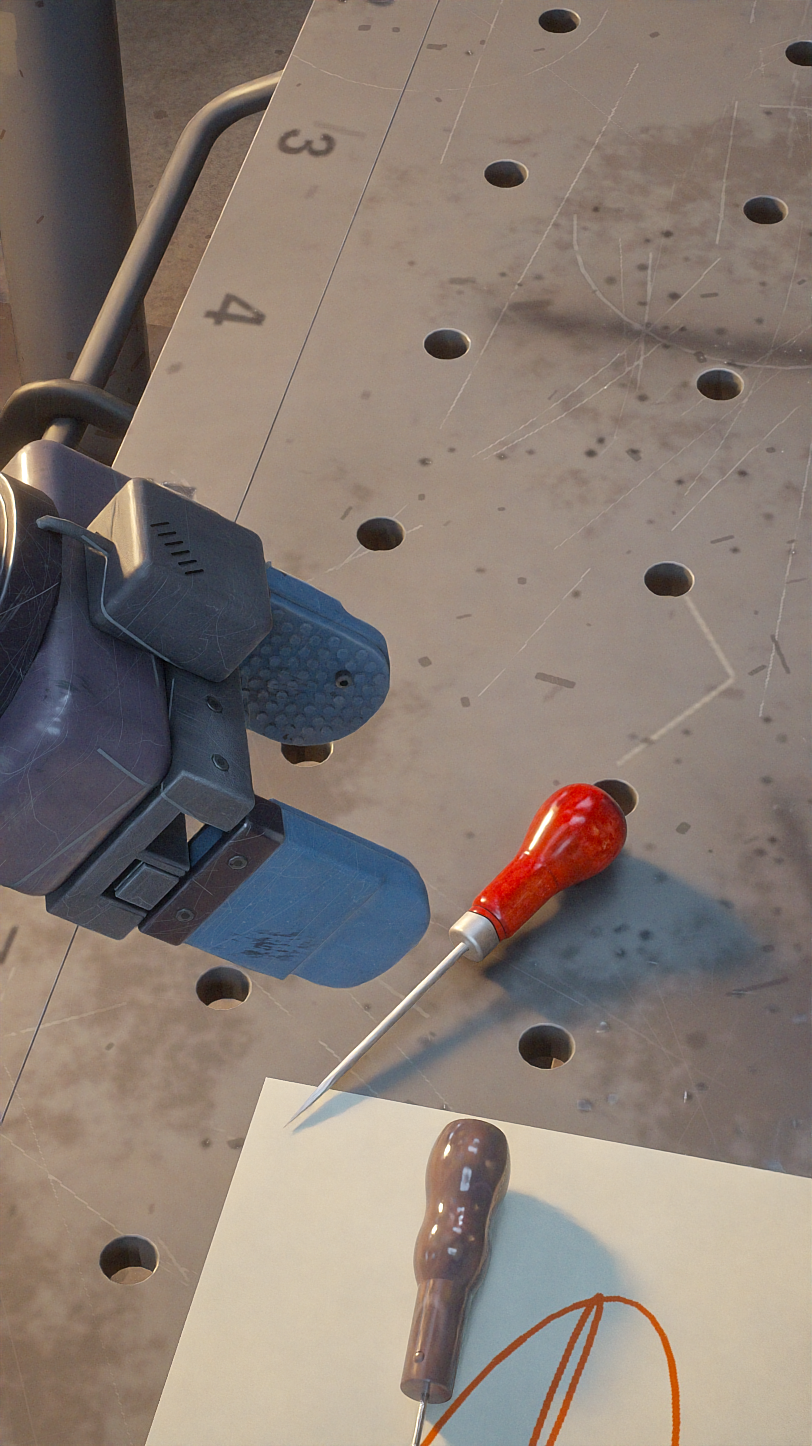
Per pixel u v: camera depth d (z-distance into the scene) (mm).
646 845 1048
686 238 1245
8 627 704
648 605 1118
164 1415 913
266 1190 962
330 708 815
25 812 711
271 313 1219
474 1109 981
